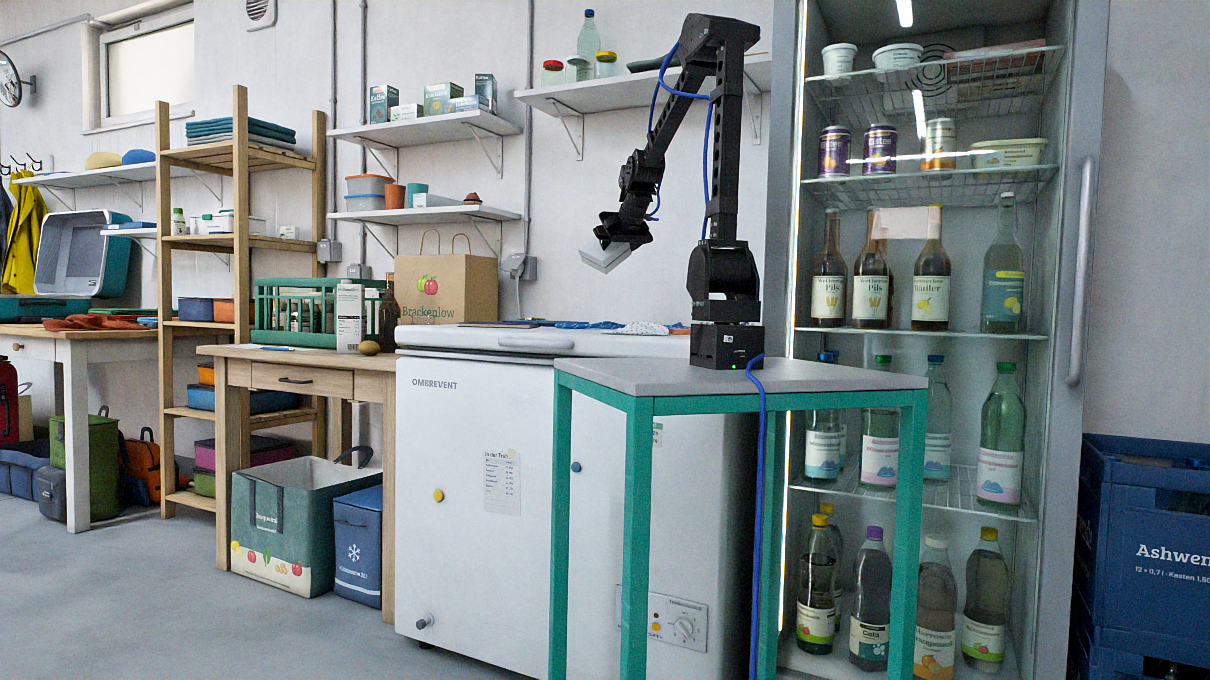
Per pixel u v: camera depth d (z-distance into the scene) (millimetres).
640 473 795
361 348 1924
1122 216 1576
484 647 1624
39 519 2703
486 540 1608
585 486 1476
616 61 2157
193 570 2239
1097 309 1606
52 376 3696
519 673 1664
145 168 3034
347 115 2713
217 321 2606
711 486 1343
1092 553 1332
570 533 1499
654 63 1858
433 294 2200
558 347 1440
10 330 2645
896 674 966
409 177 2576
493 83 2263
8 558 2302
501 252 2393
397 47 2577
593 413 1460
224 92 3061
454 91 2266
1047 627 1150
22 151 3925
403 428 1716
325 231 2798
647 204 1508
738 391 835
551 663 1130
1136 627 1259
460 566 1648
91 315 3035
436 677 1638
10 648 1723
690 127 2052
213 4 3071
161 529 2622
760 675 1296
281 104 2889
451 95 2254
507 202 2373
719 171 1022
